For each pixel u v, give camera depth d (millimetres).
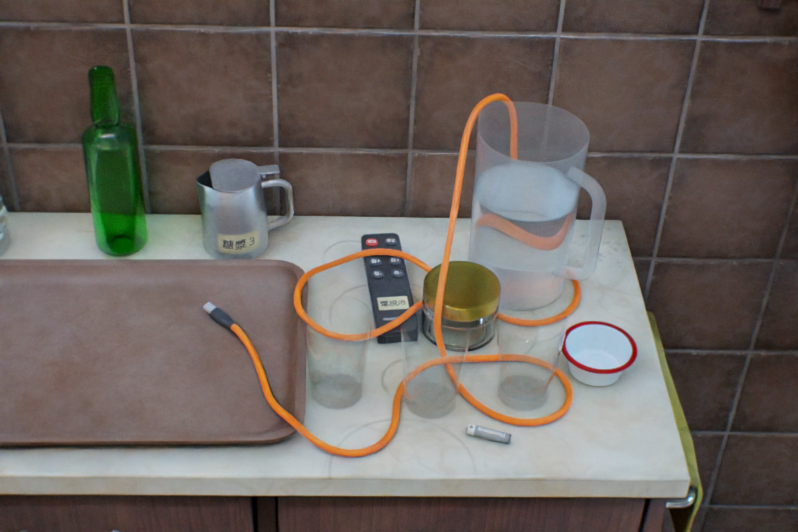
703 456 1817
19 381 1289
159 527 1274
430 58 1400
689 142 1478
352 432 1256
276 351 1337
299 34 1378
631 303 1422
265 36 1379
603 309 1413
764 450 1812
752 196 1529
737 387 1732
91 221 1506
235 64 1400
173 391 1286
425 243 1494
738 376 1718
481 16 1369
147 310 1380
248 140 1462
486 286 1339
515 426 1269
